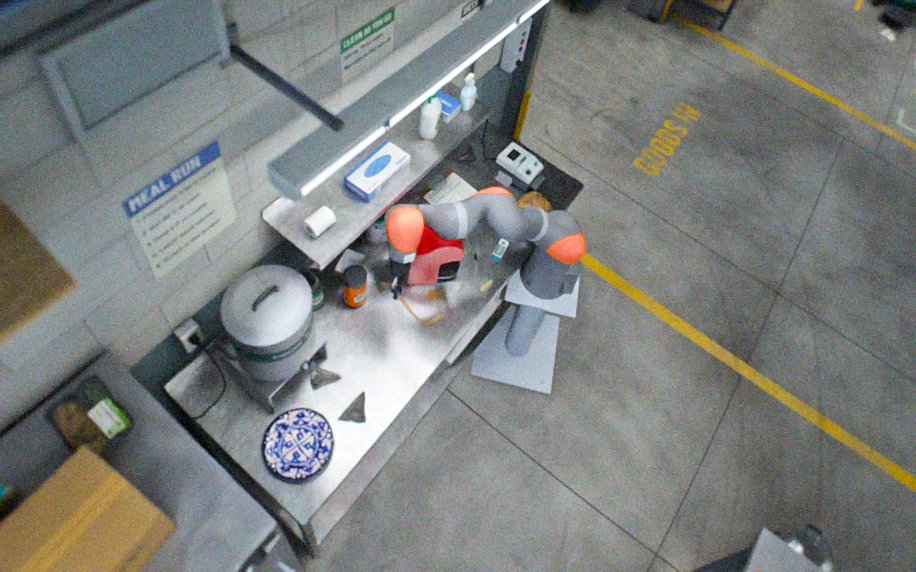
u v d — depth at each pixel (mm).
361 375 2456
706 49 5717
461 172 3189
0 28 888
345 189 2373
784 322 3969
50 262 1217
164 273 1943
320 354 2480
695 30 5884
